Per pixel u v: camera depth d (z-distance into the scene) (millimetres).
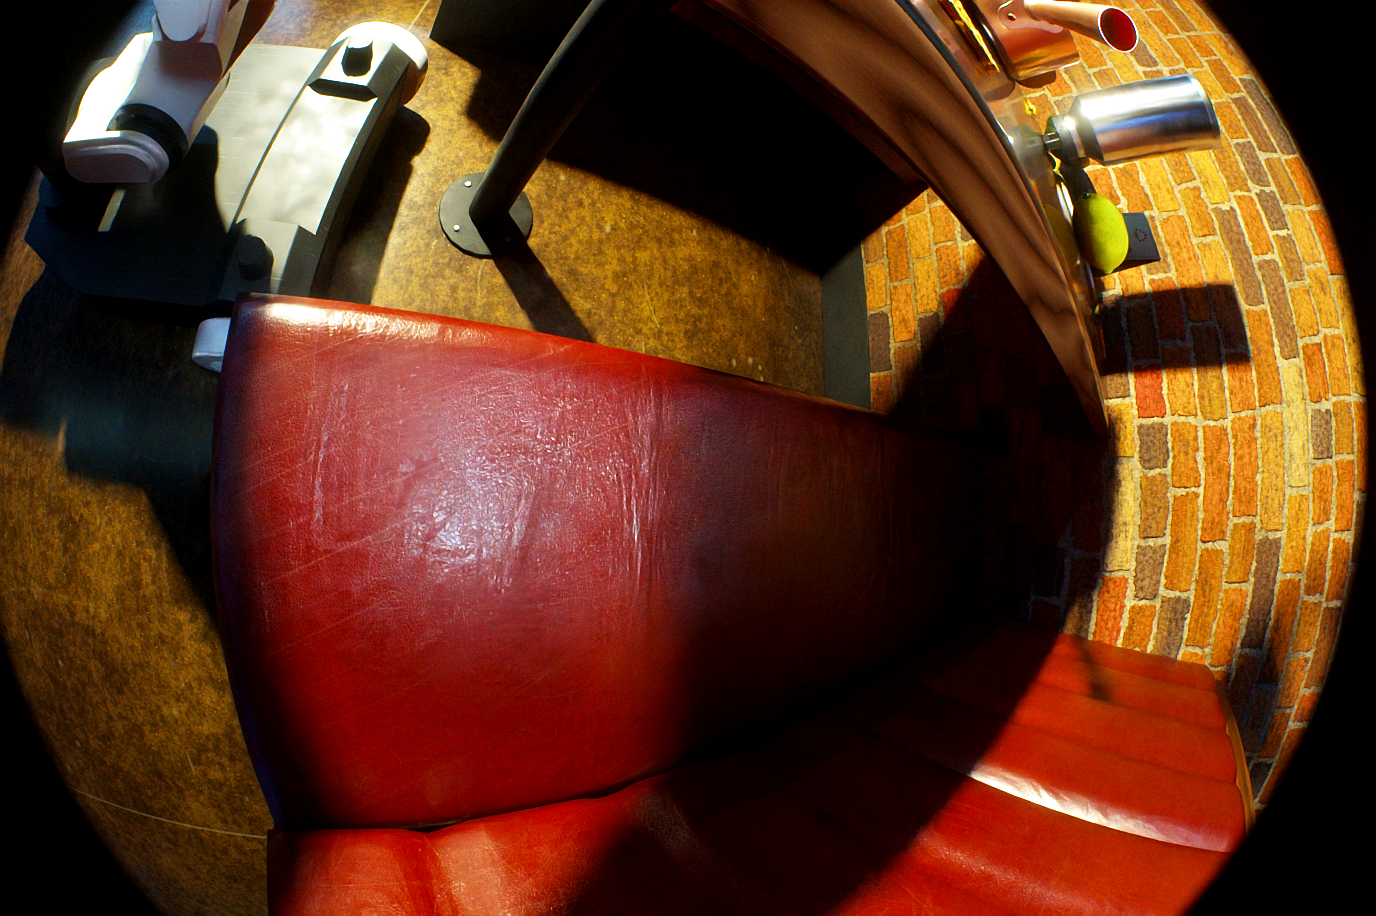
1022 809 236
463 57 669
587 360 345
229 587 189
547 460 325
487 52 698
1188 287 452
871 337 1137
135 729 274
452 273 696
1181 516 479
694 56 750
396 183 626
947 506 733
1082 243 336
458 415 287
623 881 208
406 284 650
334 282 578
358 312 250
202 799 326
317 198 409
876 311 1125
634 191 912
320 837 165
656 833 267
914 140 100
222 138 316
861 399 1151
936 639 729
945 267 953
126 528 344
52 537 220
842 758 360
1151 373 547
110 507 324
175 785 295
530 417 317
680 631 390
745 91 850
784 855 238
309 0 426
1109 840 150
